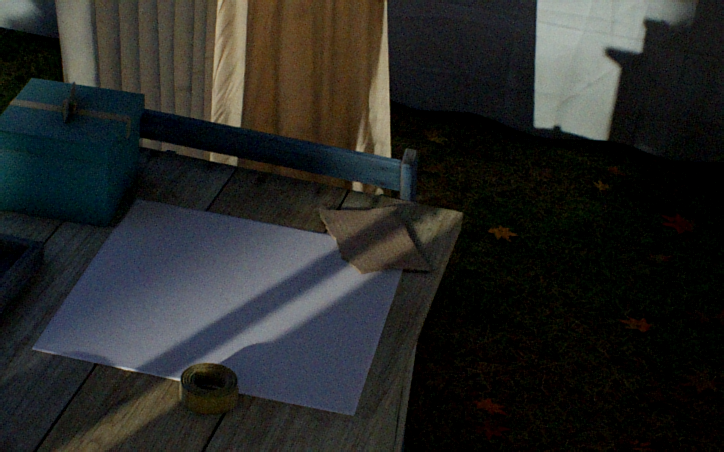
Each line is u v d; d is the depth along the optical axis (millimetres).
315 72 3354
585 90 3927
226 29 3349
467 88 4023
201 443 1556
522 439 2855
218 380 1641
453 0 3914
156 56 2835
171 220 1953
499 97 3997
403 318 1806
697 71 3820
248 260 1886
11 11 4232
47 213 1922
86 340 1695
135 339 1708
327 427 1602
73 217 1920
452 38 3965
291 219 1990
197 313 1768
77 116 1919
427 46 3983
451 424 2874
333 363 1708
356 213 2007
